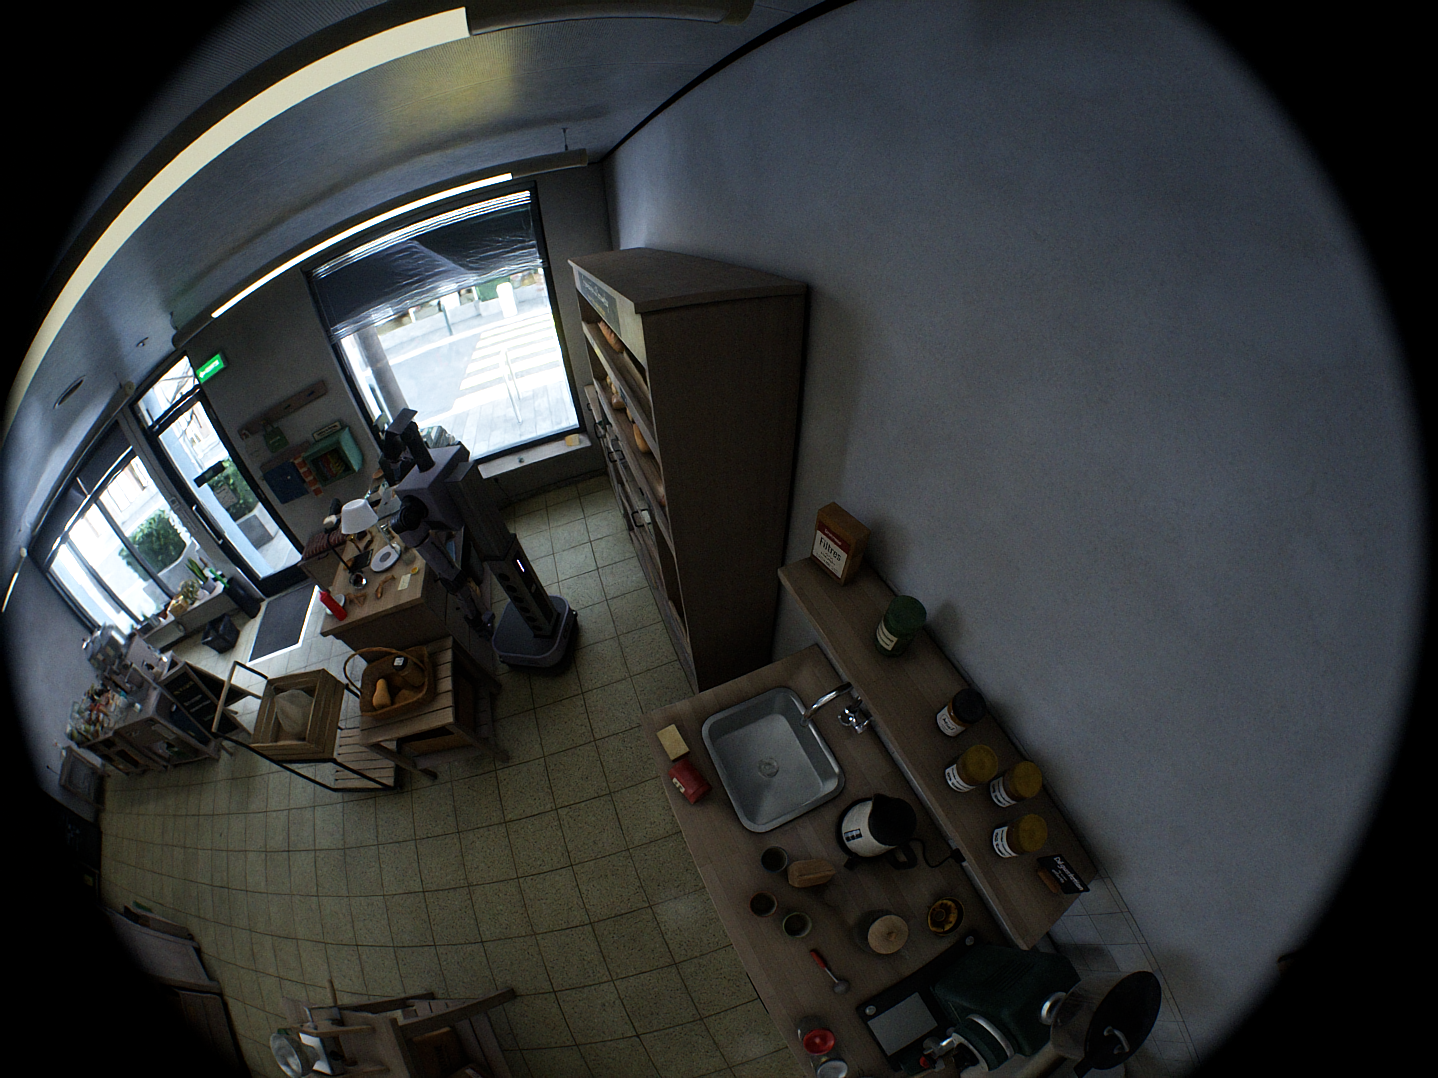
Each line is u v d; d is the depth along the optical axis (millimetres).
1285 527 129
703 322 720
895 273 541
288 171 363
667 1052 808
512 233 2020
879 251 548
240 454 1799
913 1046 397
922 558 728
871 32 279
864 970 602
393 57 127
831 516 797
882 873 789
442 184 943
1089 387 329
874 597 831
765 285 713
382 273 1764
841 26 305
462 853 1432
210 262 466
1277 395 112
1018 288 364
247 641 2208
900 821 721
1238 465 176
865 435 780
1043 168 242
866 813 771
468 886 1312
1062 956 314
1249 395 144
